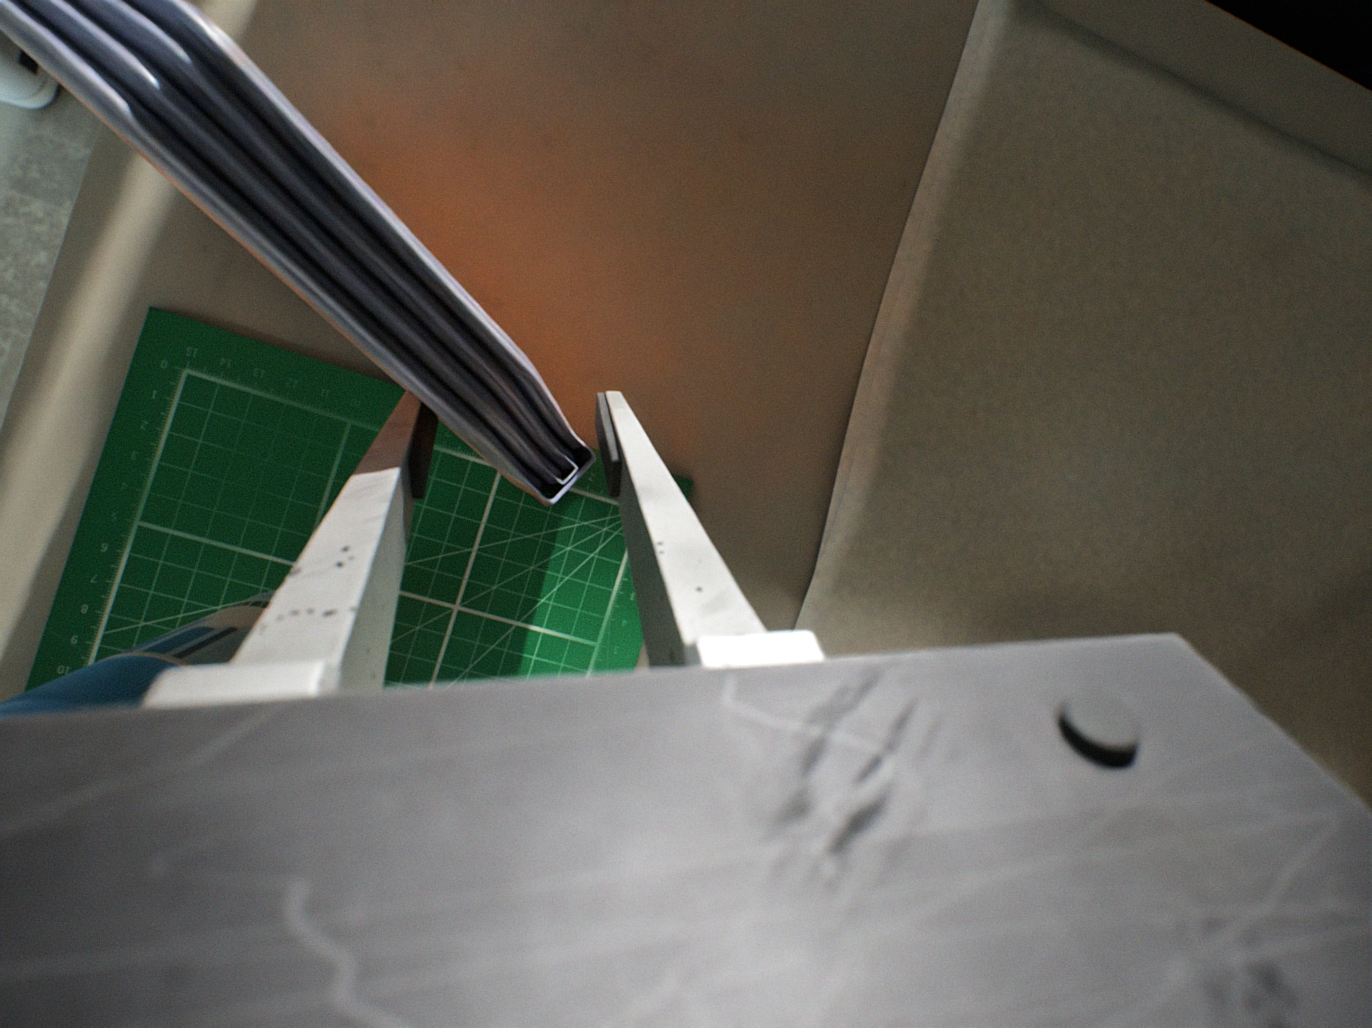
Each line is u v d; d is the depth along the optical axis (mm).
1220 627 308
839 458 277
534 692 57
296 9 234
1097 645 70
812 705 59
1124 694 65
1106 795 55
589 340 257
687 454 265
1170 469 300
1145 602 300
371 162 240
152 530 230
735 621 92
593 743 53
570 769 51
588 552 257
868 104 273
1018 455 289
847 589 277
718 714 57
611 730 54
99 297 227
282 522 237
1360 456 323
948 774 55
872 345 276
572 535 256
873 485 272
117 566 228
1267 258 309
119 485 227
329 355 240
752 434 270
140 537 229
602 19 252
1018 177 284
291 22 233
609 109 254
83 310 226
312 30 235
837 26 269
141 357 227
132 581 229
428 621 248
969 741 58
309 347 239
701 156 261
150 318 227
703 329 264
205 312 233
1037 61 283
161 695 67
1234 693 67
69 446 227
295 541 238
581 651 258
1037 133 284
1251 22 367
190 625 173
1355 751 330
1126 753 57
